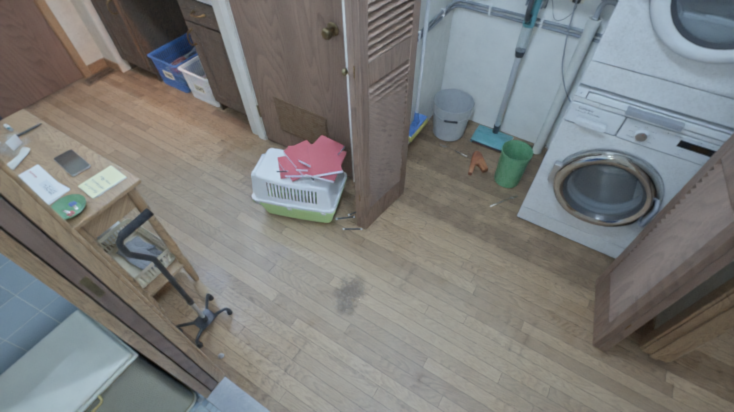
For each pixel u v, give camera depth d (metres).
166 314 1.910
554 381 1.712
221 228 2.235
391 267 2.072
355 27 1.305
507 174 2.335
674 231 1.408
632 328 1.573
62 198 1.358
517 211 2.308
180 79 3.077
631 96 1.501
